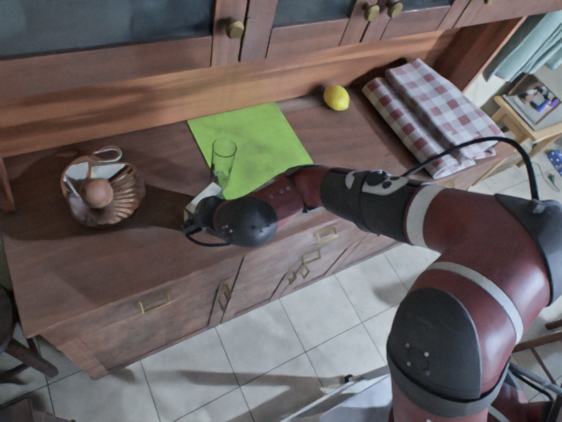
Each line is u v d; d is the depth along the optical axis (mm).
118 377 1581
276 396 1672
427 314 353
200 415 1576
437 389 364
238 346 1741
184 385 1617
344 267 1880
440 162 1240
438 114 1295
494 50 1365
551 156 2851
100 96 972
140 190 990
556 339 1725
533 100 2229
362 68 1379
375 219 566
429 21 897
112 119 1051
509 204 426
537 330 2122
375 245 1811
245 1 630
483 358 345
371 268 2091
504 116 2251
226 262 996
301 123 1284
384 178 573
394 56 1408
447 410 368
